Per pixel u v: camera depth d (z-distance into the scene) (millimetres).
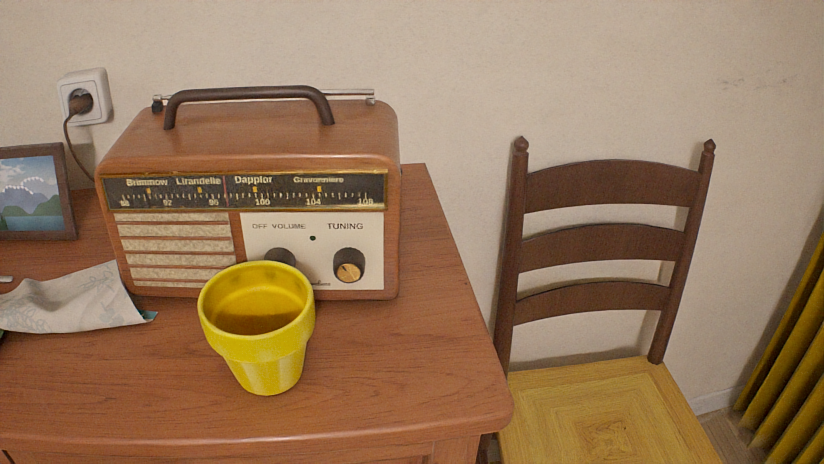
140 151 524
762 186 1095
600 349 1273
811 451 1105
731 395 1532
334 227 569
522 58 855
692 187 967
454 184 959
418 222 770
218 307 521
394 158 545
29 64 703
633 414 1031
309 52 794
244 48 772
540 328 1191
